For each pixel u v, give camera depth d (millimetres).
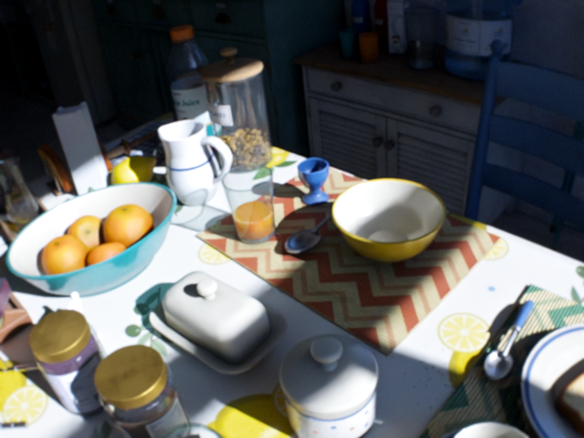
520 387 504
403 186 737
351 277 680
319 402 442
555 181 1858
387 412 509
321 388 449
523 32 1662
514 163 1809
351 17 2168
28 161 2968
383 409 513
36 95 3926
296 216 808
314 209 819
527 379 489
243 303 586
